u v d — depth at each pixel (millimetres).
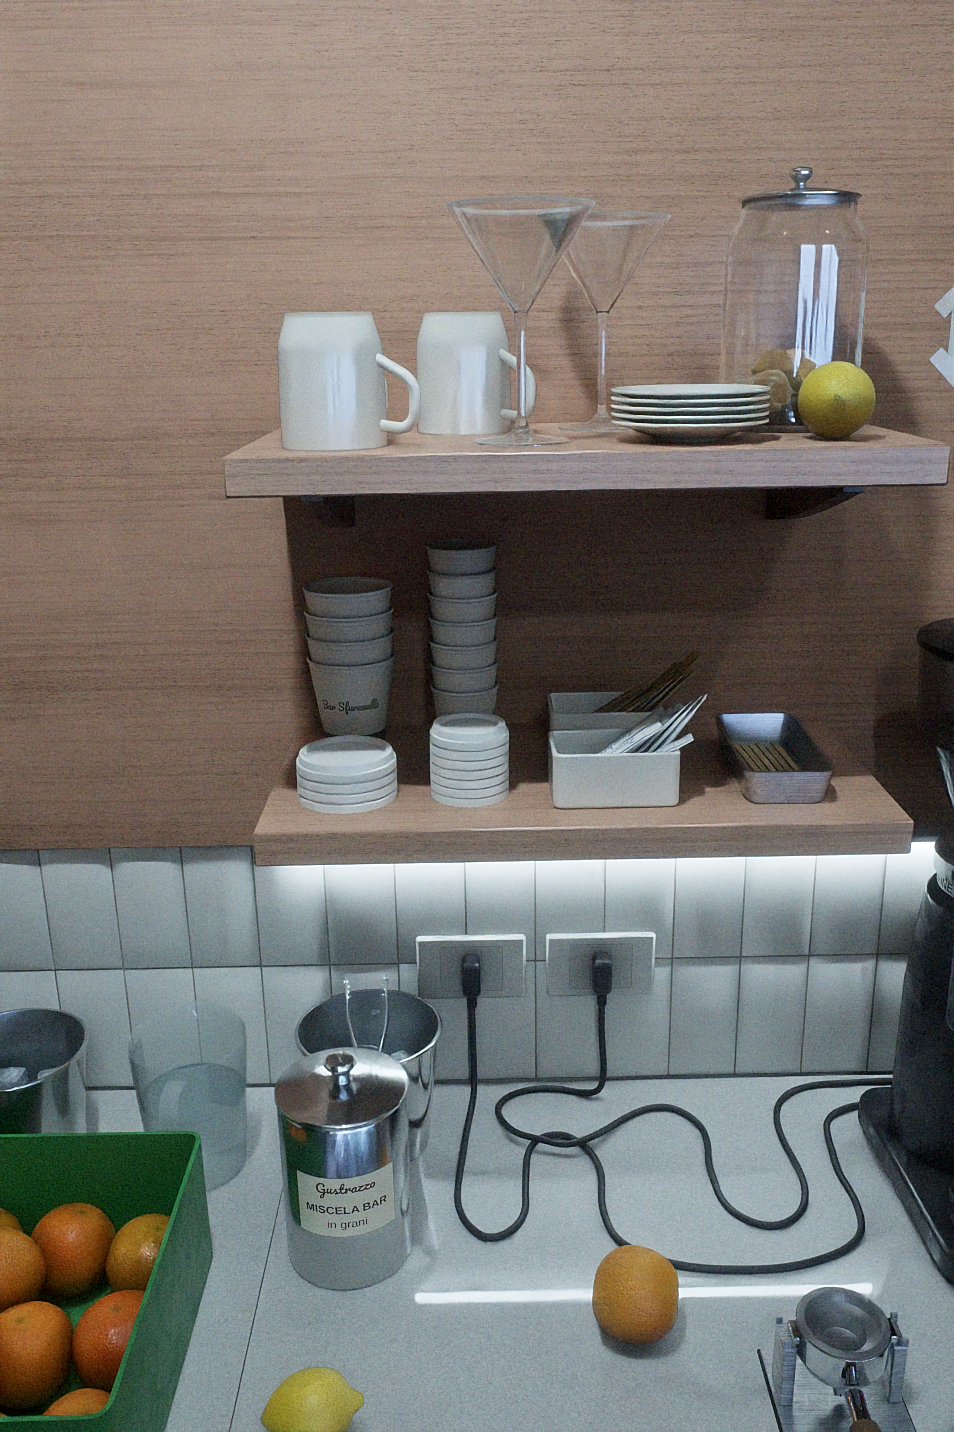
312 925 1296
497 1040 1341
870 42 1035
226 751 1224
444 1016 1331
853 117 1053
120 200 1067
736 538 1164
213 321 1098
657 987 1323
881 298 1099
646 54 1036
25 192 1064
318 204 1069
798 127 1055
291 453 886
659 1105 1303
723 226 1079
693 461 875
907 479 881
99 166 1058
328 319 877
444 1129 1280
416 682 1204
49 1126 1175
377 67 1037
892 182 1069
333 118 1049
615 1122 1272
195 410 1122
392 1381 974
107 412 1122
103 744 1221
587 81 1042
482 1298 1056
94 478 1140
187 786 1235
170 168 1059
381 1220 1056
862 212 1076
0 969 1313
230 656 1194
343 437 897
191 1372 986
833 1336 943
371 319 902
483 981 1309
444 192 1068
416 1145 1225
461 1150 1237
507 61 1037
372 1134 1027
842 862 1280
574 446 903
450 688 1106
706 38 1033
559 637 1192
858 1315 947
